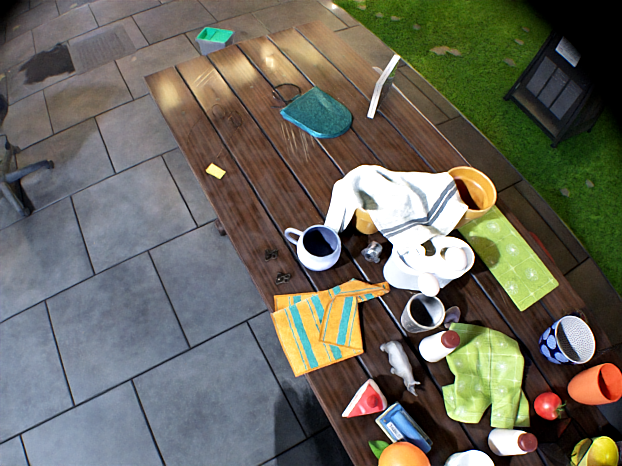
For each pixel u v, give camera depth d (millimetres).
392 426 721
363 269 884
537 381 766
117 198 1916
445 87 2247
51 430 1454
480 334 811
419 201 817
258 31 2499
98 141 2094
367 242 914
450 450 719
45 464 1399
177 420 1470
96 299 1688
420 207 820
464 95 2216
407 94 2200
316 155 1028
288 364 1552
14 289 1718
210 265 1746
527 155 1999
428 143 1043
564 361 715
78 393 1517
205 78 1177
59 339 1613
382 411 754
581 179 1946
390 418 728
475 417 715
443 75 2297
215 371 1546
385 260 893
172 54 2415
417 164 1011
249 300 1671
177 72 1199
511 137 2052
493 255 889
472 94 2224
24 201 1936
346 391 772
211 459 1410
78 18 2723
